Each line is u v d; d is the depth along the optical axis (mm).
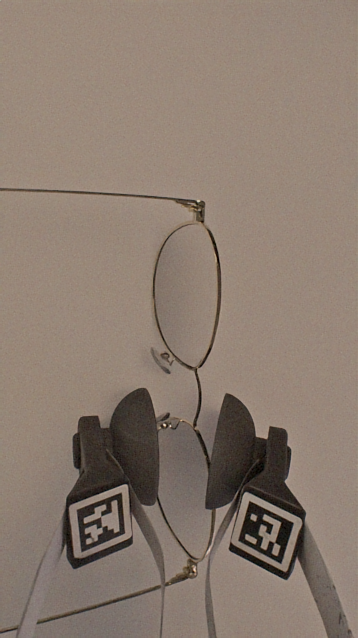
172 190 209
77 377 202
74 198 192
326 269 251
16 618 204
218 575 247
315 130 237
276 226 234
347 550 285
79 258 196
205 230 174
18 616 204
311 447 262
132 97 196
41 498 202
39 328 193
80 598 216
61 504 206
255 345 238
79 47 185
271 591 264
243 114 219
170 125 205
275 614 268
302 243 242
